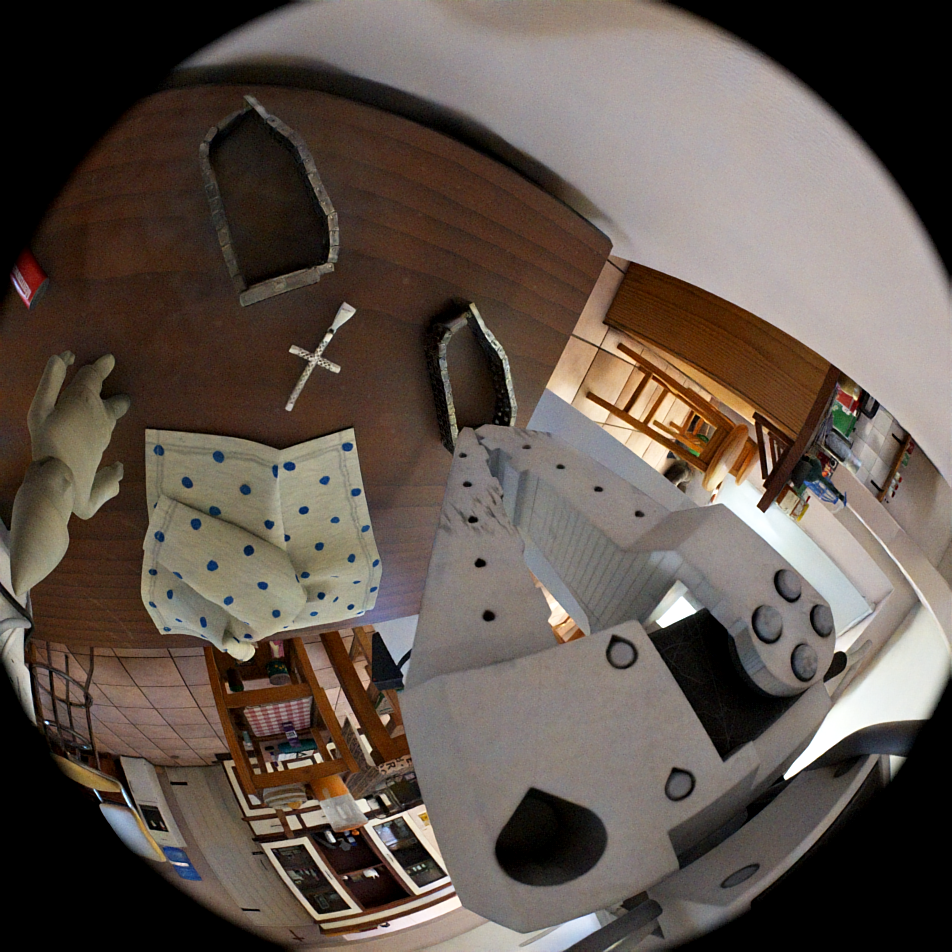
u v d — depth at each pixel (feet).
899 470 4.086
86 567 0.364
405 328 0.522
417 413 0.632
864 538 4.918
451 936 3.560
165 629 0.547
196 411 0.405
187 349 0.351
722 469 4.207
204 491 0.465
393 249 0.433
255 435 0.484
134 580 0.454
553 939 2.392
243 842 4.677
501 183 0.435
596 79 0.164
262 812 5.411
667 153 0.249
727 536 0.167
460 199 0.427
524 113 0.288
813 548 6.419
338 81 0.241
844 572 5.609
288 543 0.630
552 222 0.521
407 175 0.368
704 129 0.165
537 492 0.264
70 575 0.338
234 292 0.349
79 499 0.203
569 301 0.652
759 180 0.187
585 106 0.225
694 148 0.208
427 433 0.671
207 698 4.703
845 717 3.464
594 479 0.250
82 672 2.518
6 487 0.169
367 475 0.652
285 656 4.487
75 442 0.191
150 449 0.378
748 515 8.315
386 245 0.424
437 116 0.356
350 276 0.427
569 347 4.518
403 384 0.582
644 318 4.059
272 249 0.345
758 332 2.969
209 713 4.996
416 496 0.754
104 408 0.254
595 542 0.220
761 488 7.703
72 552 0.331
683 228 0.441
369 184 0.353
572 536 0.241
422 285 0.491
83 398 0.214
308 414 0.518
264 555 0.525
